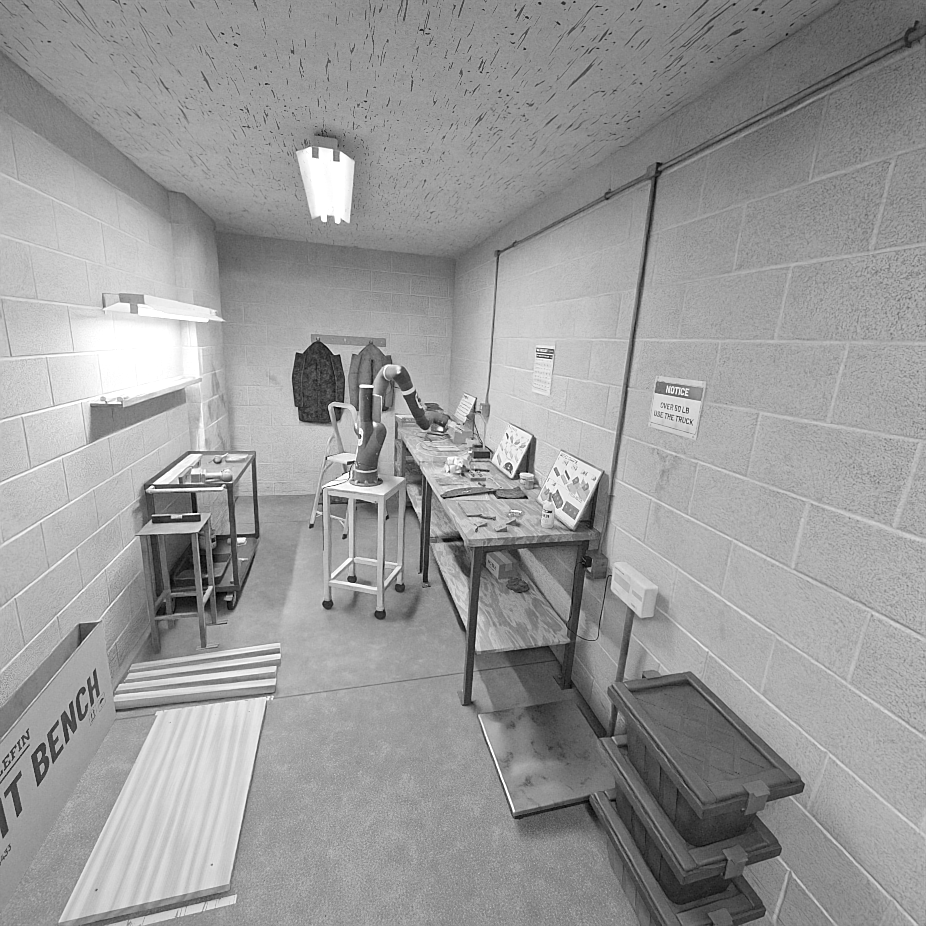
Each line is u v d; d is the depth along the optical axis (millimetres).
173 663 2366
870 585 1079
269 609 2952
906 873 1013
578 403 2399
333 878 1510
